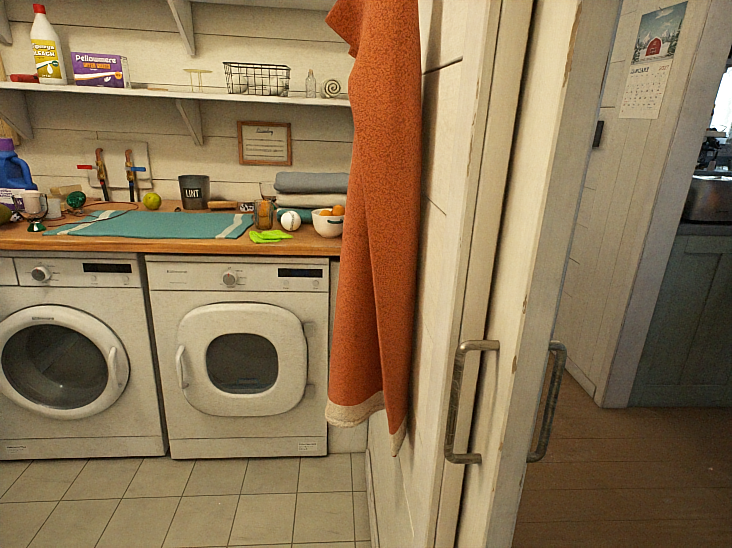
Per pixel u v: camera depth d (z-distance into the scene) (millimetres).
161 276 1493
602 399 2207
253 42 1873
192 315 1510
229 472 1727
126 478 1683
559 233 420
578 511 1633
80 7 1791
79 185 1860
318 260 1515
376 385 925
